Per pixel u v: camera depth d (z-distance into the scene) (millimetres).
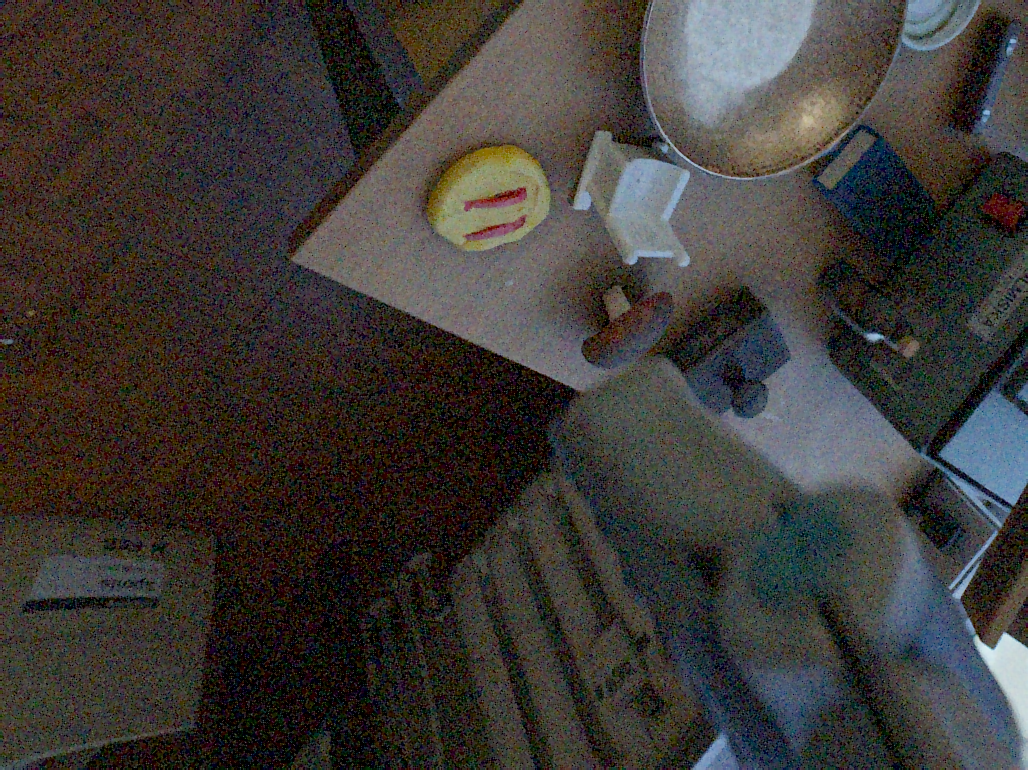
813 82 566
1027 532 562
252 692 1358
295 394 1257
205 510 1256
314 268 442
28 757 963
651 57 472
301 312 1208
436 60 574
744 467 54
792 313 679
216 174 1066
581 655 1154
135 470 1172
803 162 549
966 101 667
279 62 1052
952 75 662
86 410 1102
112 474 1157
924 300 681
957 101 679
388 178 443
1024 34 689
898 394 649
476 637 1281
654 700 1144
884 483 881
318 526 1380
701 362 588
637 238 472
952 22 610
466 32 570
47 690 1004
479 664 1248
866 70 562
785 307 671
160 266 1075
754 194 597
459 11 600
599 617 1268
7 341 1021
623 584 1179
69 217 997
